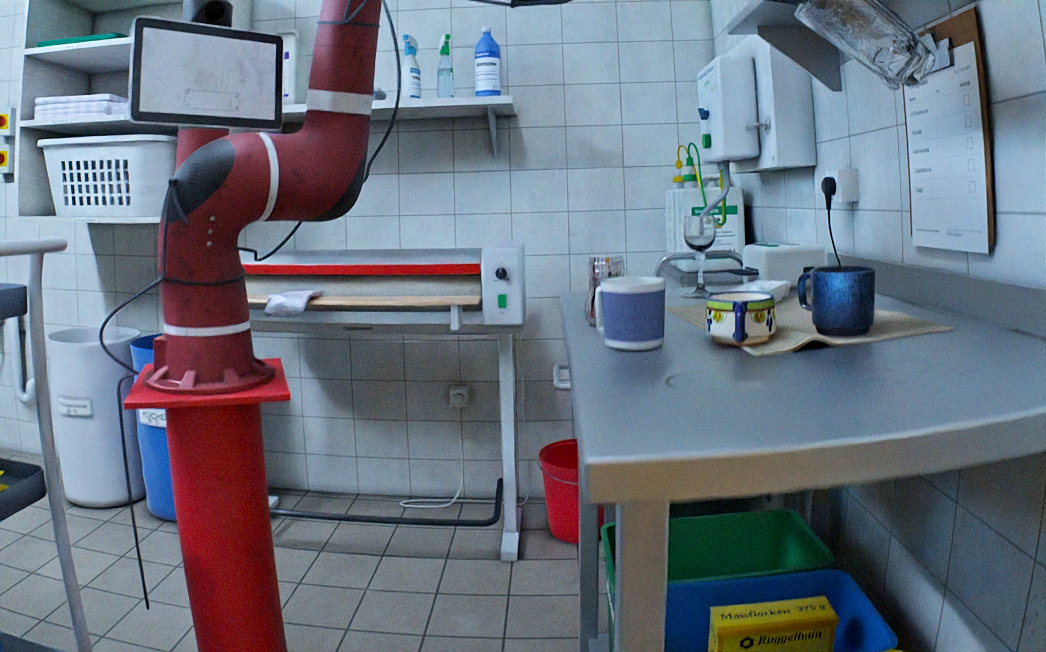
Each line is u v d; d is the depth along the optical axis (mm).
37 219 2014
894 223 1086
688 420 536
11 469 998
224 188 893
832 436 464
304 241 2380
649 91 2348
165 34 938
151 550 1751
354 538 1950
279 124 1069
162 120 929
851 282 770
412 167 2376
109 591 1487
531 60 2379
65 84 2302
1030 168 715
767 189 1805
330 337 2350
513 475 1959
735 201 1929
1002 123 772
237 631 875
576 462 2146
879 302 1016
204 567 878
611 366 739
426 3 2416
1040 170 695
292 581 1663
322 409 2333
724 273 1891
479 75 2218
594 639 1250
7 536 1674
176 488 903
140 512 2001
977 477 786
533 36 2385
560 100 2363
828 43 1301
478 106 2121
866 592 1076
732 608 900
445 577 1722
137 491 2083
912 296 991
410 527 2040
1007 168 764
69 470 1984
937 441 448
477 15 2402
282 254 2012
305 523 2039
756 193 1907
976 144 820
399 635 1432
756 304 783
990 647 676
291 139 988
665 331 921
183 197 883
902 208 1057
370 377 2332
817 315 801
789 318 937
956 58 860
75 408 1986
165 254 895
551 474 1947
